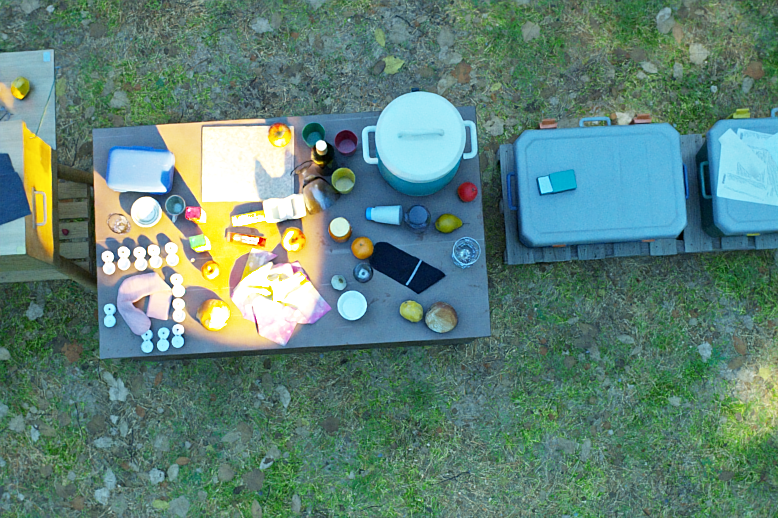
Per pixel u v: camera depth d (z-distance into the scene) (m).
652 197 4.431
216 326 3.952
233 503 4.783
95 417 4.819
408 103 3.728
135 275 4.016
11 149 3.807
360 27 4.982
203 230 4.031
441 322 3.941
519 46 4.972
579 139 4.456
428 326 3.957
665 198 4.432
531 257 4.767
